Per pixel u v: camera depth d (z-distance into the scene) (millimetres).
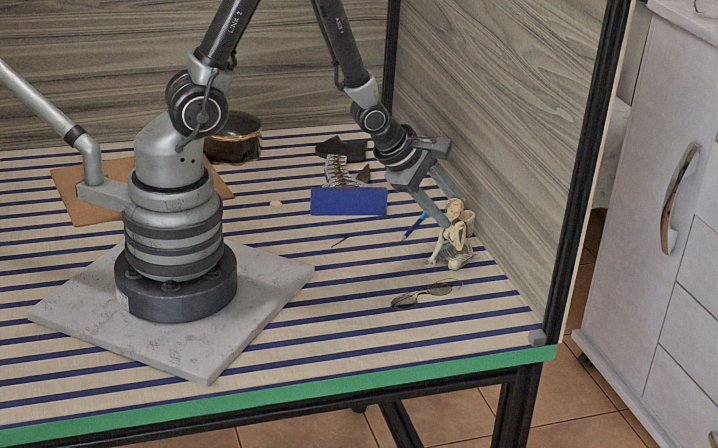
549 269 1304
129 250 1275
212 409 1185
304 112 1872
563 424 2299
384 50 1850
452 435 2247
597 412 2344
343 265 1451
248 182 1671
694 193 1972
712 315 1968
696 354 2030
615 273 2307
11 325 1281
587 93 1154
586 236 3094
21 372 1198
